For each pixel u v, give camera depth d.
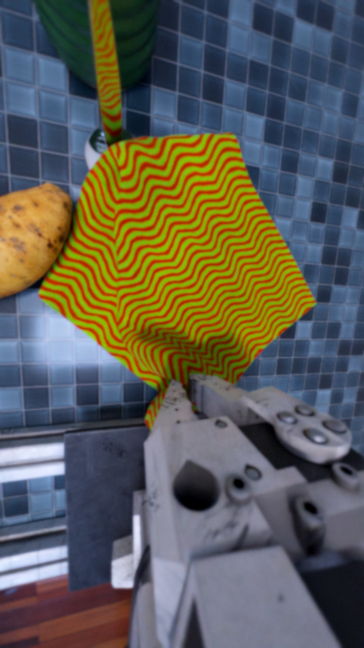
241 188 0.203
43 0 0.124
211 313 0.213
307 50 0.200
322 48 0.203
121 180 0.148
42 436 0.184
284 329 0.238
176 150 0.173
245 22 0.185
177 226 0.190
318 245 0.234
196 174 0.187
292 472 0.055
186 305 0.205
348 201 0.235
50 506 0.207
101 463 0.175
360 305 0.260
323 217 0.230
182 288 0.200
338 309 0.253
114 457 0.176
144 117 0.178
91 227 0.171
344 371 0.269
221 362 0.205
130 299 0.185
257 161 0.205
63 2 0.118
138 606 0.096
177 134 0.185
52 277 0.167
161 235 0.185
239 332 0.224
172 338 0.188
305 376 0.256
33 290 0.177
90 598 1.120
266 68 0.194
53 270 0.166
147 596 0.097
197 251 0.196
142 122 0.178
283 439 0.067
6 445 0.166
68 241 0.167
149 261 0.184
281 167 0.211
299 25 0.195
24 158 0.163
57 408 0.195
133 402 0.211
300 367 0.252
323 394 0.267
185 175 0.184
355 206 0.238
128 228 0.171
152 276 0.188
